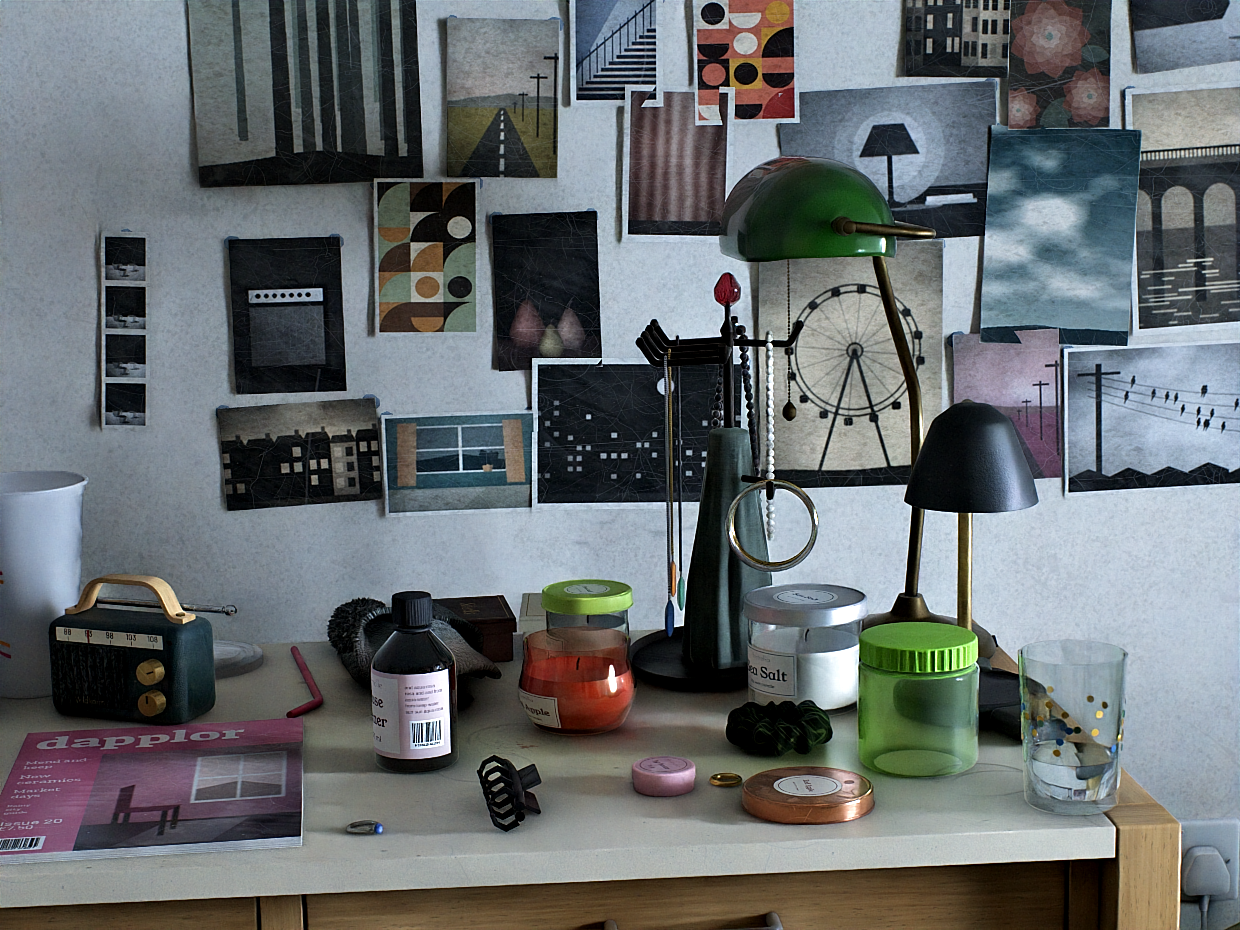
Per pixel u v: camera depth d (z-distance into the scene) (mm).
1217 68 2197
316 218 2152
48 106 2116
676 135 2162
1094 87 2187
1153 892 1522
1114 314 2225
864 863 1502
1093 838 1512
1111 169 2201
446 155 2153
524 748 1716
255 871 1470
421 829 1533
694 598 1922
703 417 2209
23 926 1499
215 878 1469
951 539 2252
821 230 1835
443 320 2174
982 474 1725
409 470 2195
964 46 2171
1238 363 2243
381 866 1476
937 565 2255
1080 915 1556
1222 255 2224
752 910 1537
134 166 2131
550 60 2141
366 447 2189
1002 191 2197
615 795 1598
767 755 1686
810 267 2193
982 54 2173
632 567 2231
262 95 2128
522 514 2214
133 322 2152
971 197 2196
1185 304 2230
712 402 2207
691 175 2170
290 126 2134
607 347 2194
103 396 2160
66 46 2109
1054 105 2186
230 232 2148
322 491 2193
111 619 1811
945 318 2216
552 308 2182
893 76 2174
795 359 2207
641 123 2158
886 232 1825
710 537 1911
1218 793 2318
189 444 2178
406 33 2129
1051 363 2227
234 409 2172
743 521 1905
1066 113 2188
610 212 2173
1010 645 2275
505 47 2137
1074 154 2196
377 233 2156
